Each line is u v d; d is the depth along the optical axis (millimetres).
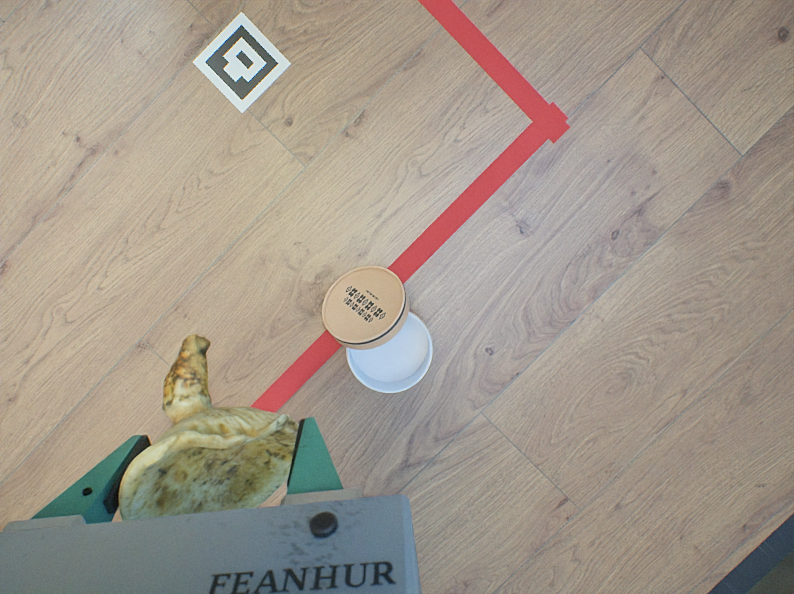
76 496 164
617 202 502
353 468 521
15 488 520
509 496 526
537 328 512
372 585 108
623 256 507
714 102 495
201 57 487
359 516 124
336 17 485
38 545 127
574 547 531
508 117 494
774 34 491
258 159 495
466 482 524
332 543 118
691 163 500
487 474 523
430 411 517
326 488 154
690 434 522
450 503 526
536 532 529
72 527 131
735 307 512
